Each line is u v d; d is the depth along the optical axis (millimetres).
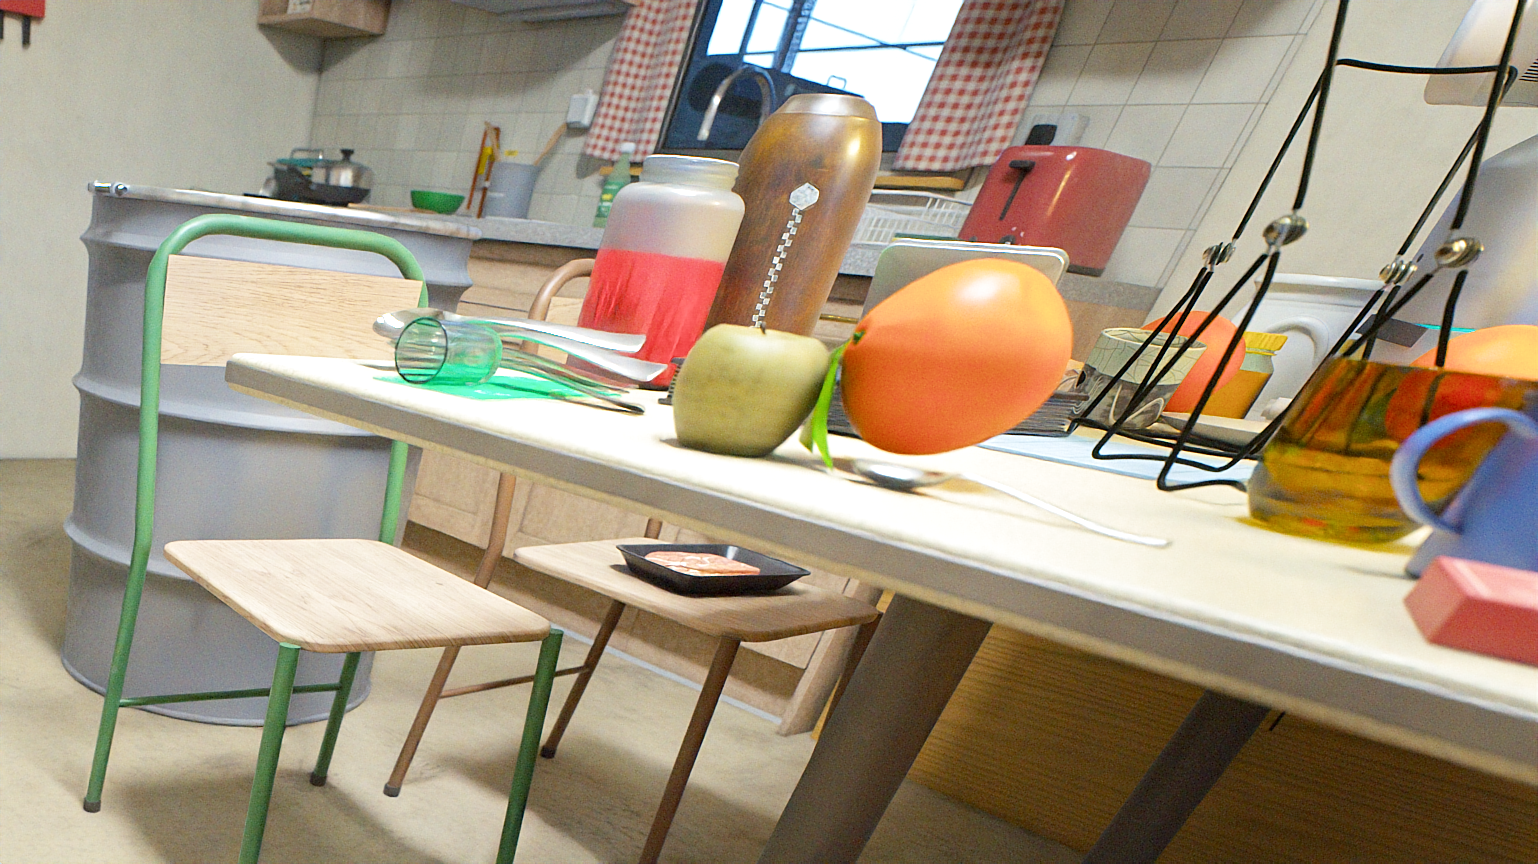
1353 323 824
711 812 1839
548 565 1459
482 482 2702
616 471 552
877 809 822
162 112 3428
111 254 1648
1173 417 980
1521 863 1438
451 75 3172
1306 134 1799
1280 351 1197
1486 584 365
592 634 2592
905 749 791
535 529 2598
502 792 1822
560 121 2913
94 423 1809
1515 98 937
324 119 3630
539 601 2703
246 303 1279
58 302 3584
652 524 1679
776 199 861
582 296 2363
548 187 2984
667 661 2440
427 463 2842
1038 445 787
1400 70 797
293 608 1164
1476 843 1468
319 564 1334
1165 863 1756
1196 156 1908
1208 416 1052
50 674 2073
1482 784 1452
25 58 3158
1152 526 521
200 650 1874
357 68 3464
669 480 530
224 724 1942
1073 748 1828
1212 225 1915
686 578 1366
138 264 1613
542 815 1761
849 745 805
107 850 1521
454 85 3171
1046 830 1886
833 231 867
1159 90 1930
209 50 3399
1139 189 1847
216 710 1934
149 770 1756
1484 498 445
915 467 624
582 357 717
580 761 1972
